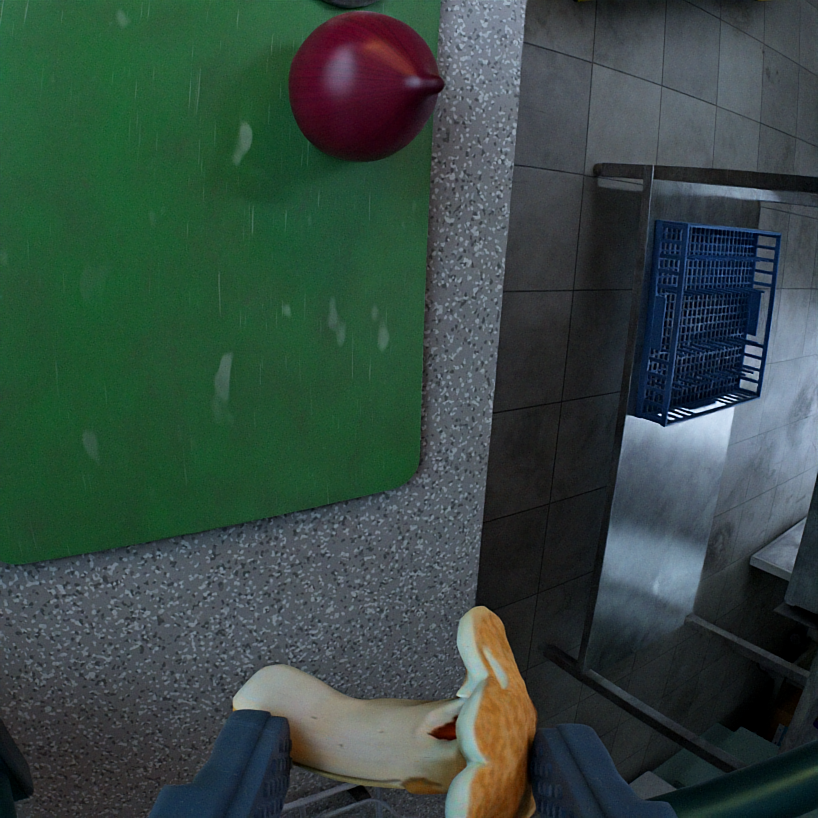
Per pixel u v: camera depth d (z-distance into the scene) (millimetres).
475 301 436
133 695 332
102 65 258
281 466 360
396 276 383
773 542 3014
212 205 309
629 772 2754
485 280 438
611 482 1782
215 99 297
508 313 1684
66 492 285
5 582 277
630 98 1807
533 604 1986
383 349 387
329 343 365
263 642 384
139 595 328
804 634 3550
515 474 1814
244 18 295
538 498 1893
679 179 1560
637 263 1676
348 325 370
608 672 2367
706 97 2027
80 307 277
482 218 426
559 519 1971
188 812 72
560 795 96
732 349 1988
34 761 291
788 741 1323
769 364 2617
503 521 1824
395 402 400
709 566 2670
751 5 2115
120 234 283
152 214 291
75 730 309
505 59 411
